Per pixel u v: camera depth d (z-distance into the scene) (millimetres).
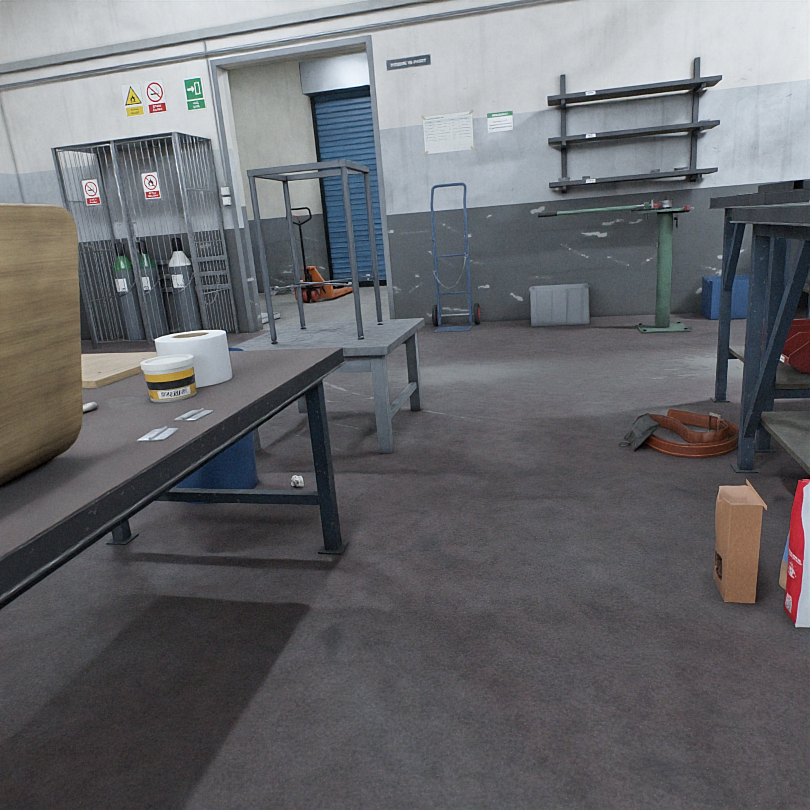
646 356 3939
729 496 1497
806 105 4792
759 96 4842
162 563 1855
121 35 5785
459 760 1090
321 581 1690
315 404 1719
